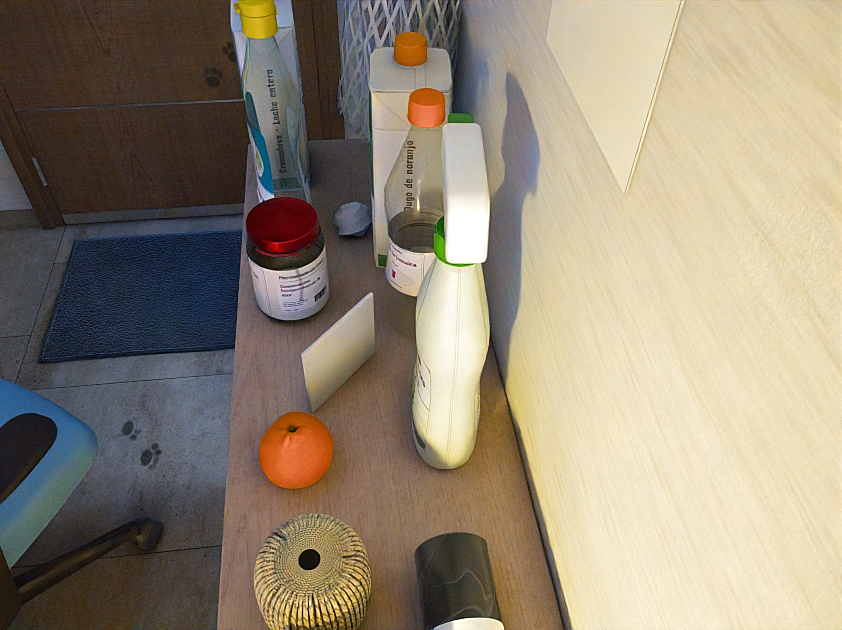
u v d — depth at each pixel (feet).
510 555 1.739
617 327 1.181
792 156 0.696
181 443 5.789
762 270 0.760
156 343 6.450
